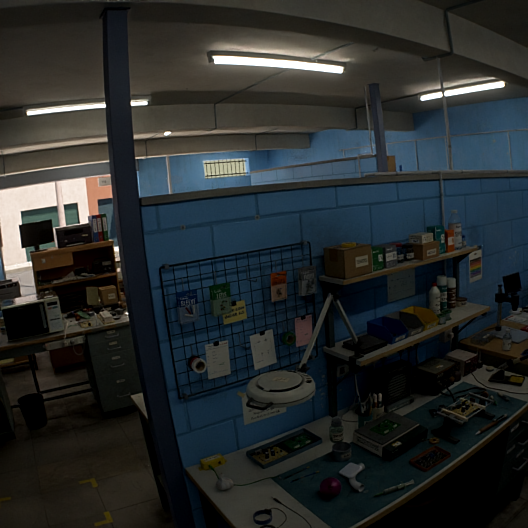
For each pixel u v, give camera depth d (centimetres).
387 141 709.2
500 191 266.2
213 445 177.7
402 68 368.4
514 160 513.6
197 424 173.1
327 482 142.8
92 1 129.1
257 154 1019.4
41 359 541.5
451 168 242.4
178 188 935.1
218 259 170.6
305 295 189.7
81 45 235.4
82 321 383.4
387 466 157.2
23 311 337.2
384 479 149.4
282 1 165.9
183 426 170.1
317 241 192.7
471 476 192.7
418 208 223.7
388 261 195.0
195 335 166.6
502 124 516.7
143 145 724.2
